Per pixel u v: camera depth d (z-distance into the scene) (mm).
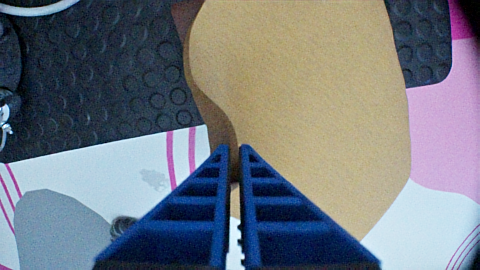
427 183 241
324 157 161
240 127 151
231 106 147
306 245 63
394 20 184
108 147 250
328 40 132
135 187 266
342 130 155
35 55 215
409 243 272
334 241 60
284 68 137
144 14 197
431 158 230
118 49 209
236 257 294
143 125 234
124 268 51
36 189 279
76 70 218
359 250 53
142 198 271
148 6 195
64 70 219
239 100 145
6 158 261
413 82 201
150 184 263
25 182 276
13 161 261
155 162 253
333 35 131
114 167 258
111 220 286
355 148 163
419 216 257
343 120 153
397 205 253
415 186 243
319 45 132
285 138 153
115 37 205
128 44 207
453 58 193
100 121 235
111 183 266
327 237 62
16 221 303
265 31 129
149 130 235
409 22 184
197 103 117
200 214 74
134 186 265
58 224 297
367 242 274
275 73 138
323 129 153
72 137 244
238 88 143
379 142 167
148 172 258
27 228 306
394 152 176
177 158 249
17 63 201
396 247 275
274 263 67
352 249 55
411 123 219
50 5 190
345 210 184
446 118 214
